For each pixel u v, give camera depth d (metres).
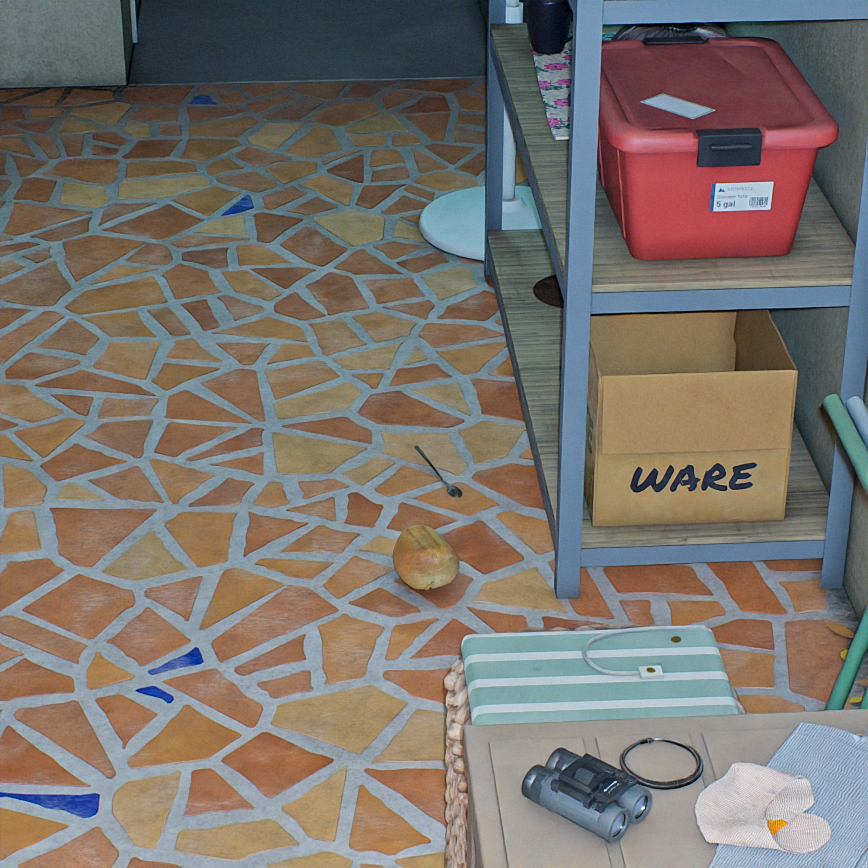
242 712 3.060
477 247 4.447
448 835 2.584
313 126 5.137
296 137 5.072
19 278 4.364
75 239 4.538
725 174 3.069
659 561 3.304
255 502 3.578
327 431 3.796
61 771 2.940
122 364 4.025
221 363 4.032
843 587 3.354
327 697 3.094
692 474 3.285
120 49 5.343
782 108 3.113
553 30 3.915
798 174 3.080
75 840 2.812
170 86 5.381
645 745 2.069
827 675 3.143
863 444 2.328
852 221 3.234
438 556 3.265
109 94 5.327
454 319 4.201
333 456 3.716
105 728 3.029
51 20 5.296
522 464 3.696
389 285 4.337
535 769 1.982
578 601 3.316
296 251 4.485
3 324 4.175
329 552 3.442
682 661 2.479
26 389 3.935
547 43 3.931
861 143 3.169
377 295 4.295
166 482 3.637
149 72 5.474
